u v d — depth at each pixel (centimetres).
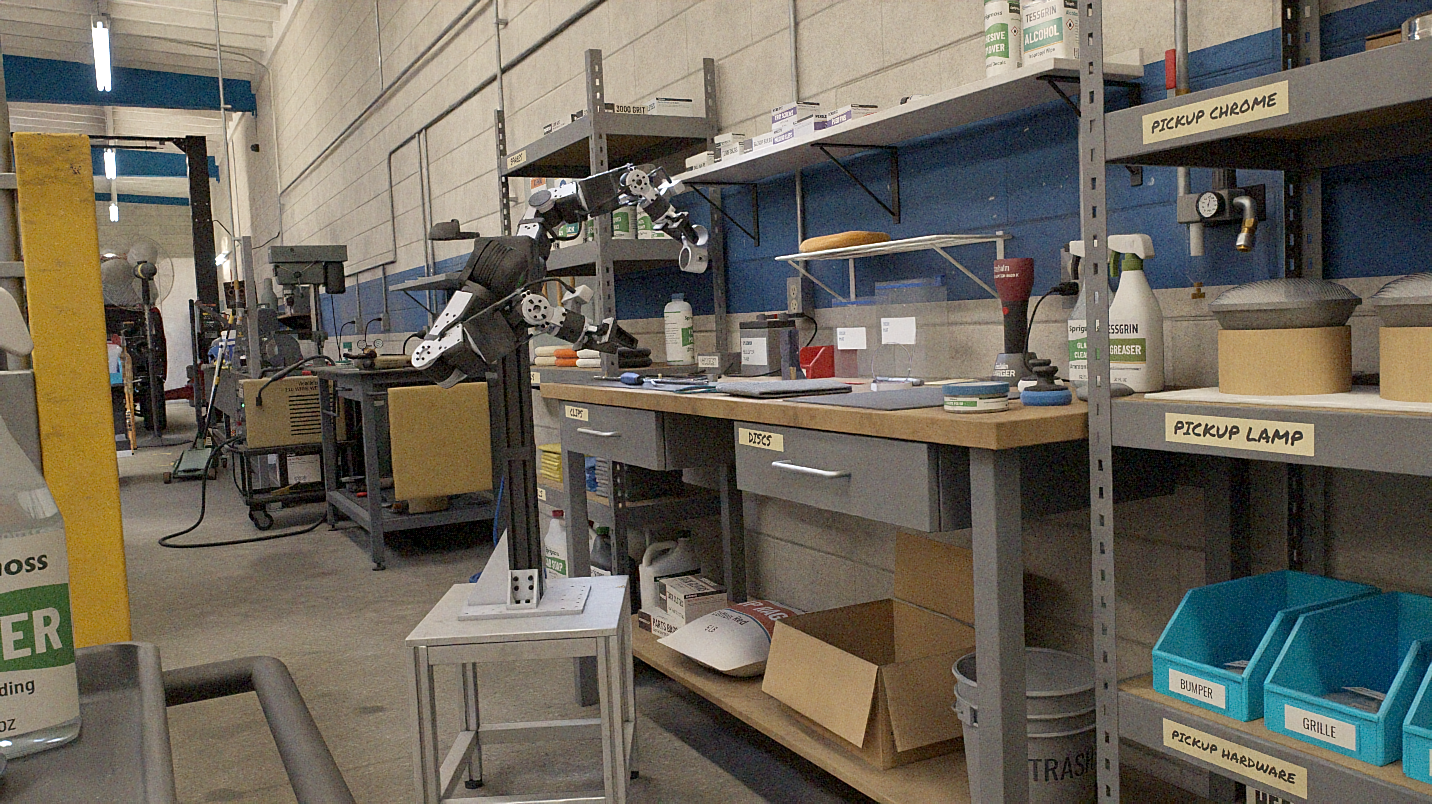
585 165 408.5
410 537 577.2
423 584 467.2
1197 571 195.6
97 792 55.3
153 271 1179.2
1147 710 147.0
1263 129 126.2
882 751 201.3
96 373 103.3
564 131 335.2
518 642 212.6
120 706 68.5
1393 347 123.8
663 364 352.4
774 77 306.6
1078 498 175.5
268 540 587.7
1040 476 171.4
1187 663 144.8
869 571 283.8
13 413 100.2
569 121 347.3
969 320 243.3
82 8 1067.4
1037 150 221.9
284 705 60.9
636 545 373.7
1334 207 168.8
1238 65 181.3
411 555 529.9
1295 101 122.5
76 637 103.4
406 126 685.9
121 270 1187.7
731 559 327.8
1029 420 149.6
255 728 302.4
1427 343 119.9
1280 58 174.7
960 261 244.5
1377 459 117.4
